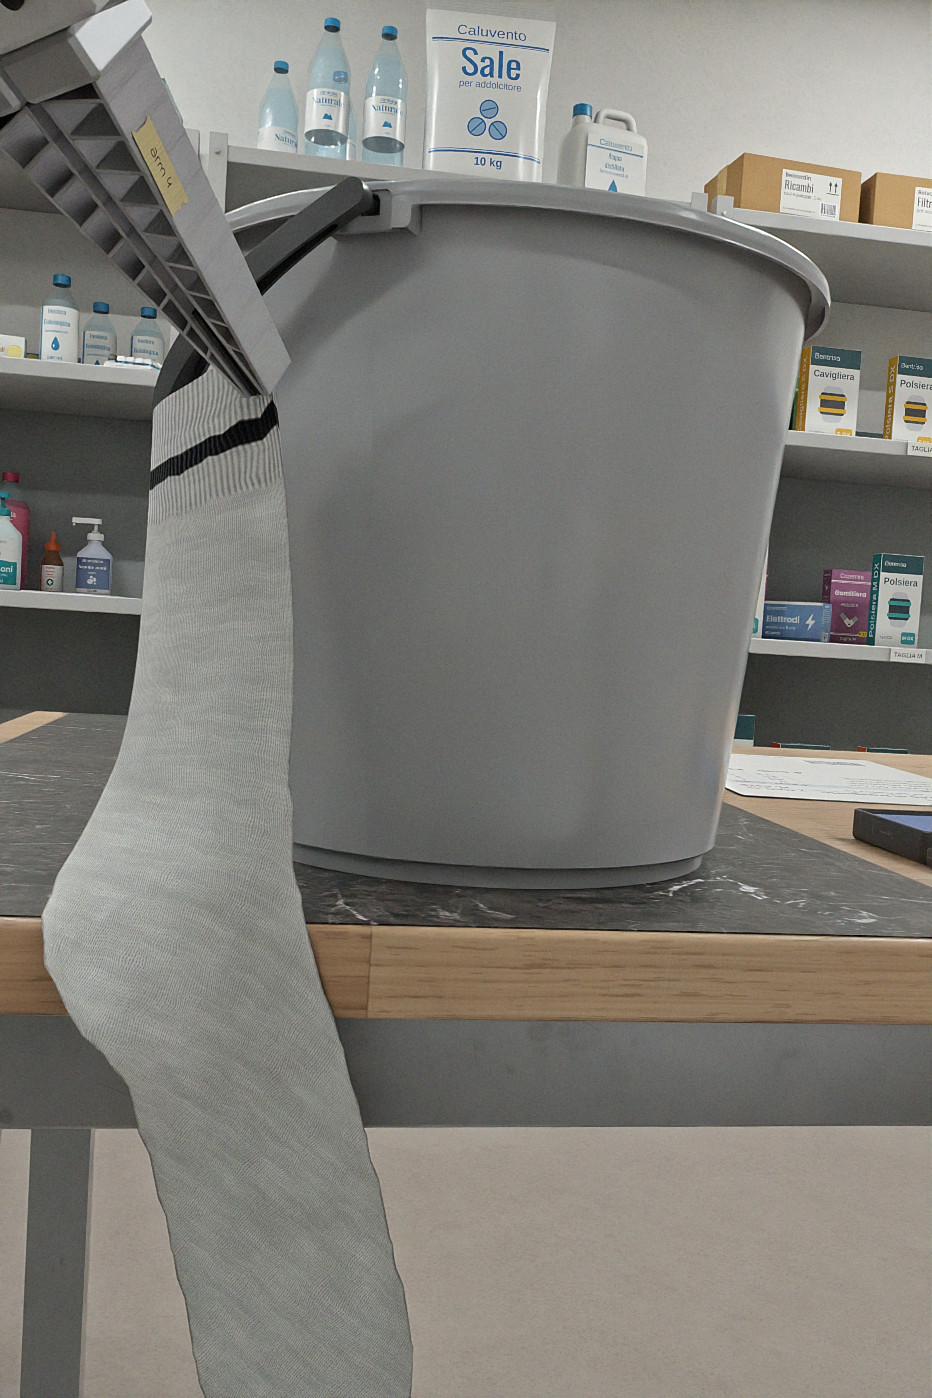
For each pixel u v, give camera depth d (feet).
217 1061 1.205
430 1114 1.380
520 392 1.359
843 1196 7.120
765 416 1.531
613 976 1.283
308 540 1.453
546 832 1.447
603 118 8.782
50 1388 3.464
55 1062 1.311
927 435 8.849
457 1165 7.209
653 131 9.488
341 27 9.069
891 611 8.889
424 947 1.249
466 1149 7.440
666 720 1.494
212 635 1.246
